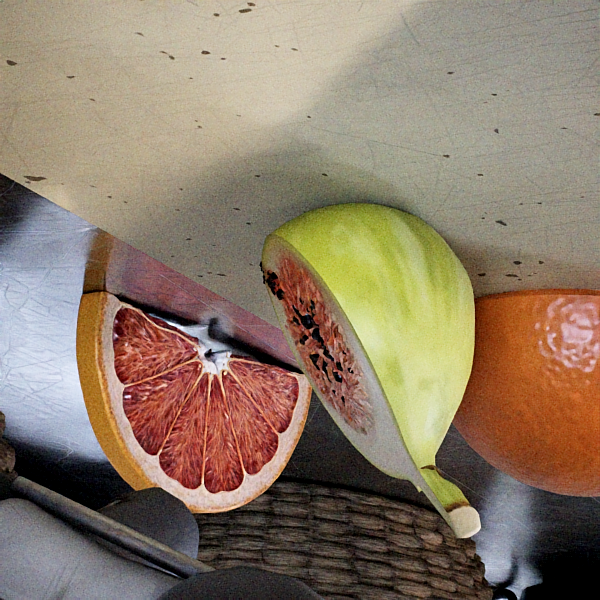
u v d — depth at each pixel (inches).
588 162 10.40
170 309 17.18
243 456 18.32
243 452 18.33
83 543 5.65
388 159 10.64
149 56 9.41
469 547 29.15
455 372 11.13
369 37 8.91
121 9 8.86
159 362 17.30
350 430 12.08
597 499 26.03
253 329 17.69
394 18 8.67
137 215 12.18
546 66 9.08
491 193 11.09
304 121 10.14
